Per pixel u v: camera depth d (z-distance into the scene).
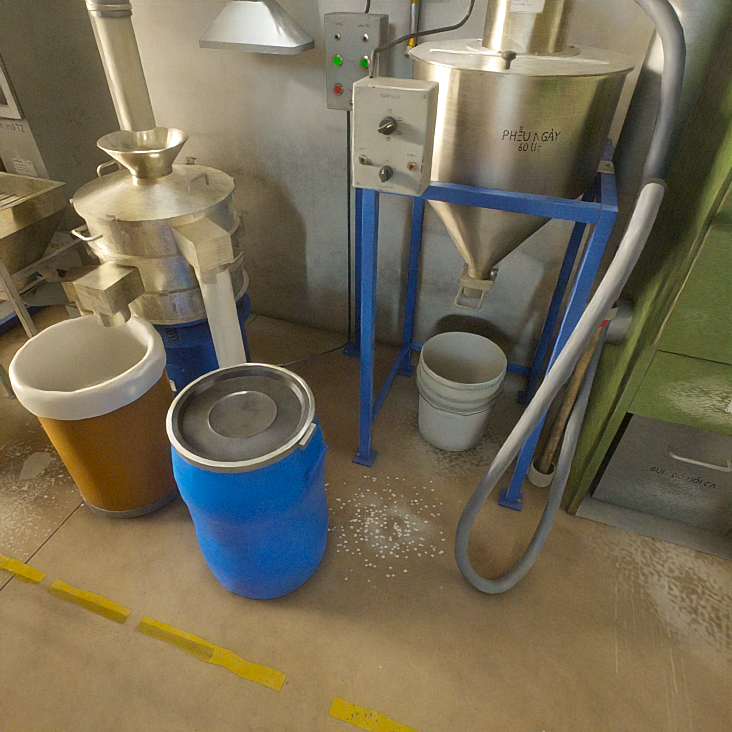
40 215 1.688
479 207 1.217
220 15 1.477
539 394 1.101
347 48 1.531
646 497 1.672
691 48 1.062
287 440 1.140
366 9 1.570
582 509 1.724
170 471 1.676
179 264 1.520
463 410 1.752
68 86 1.774
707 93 1.255
